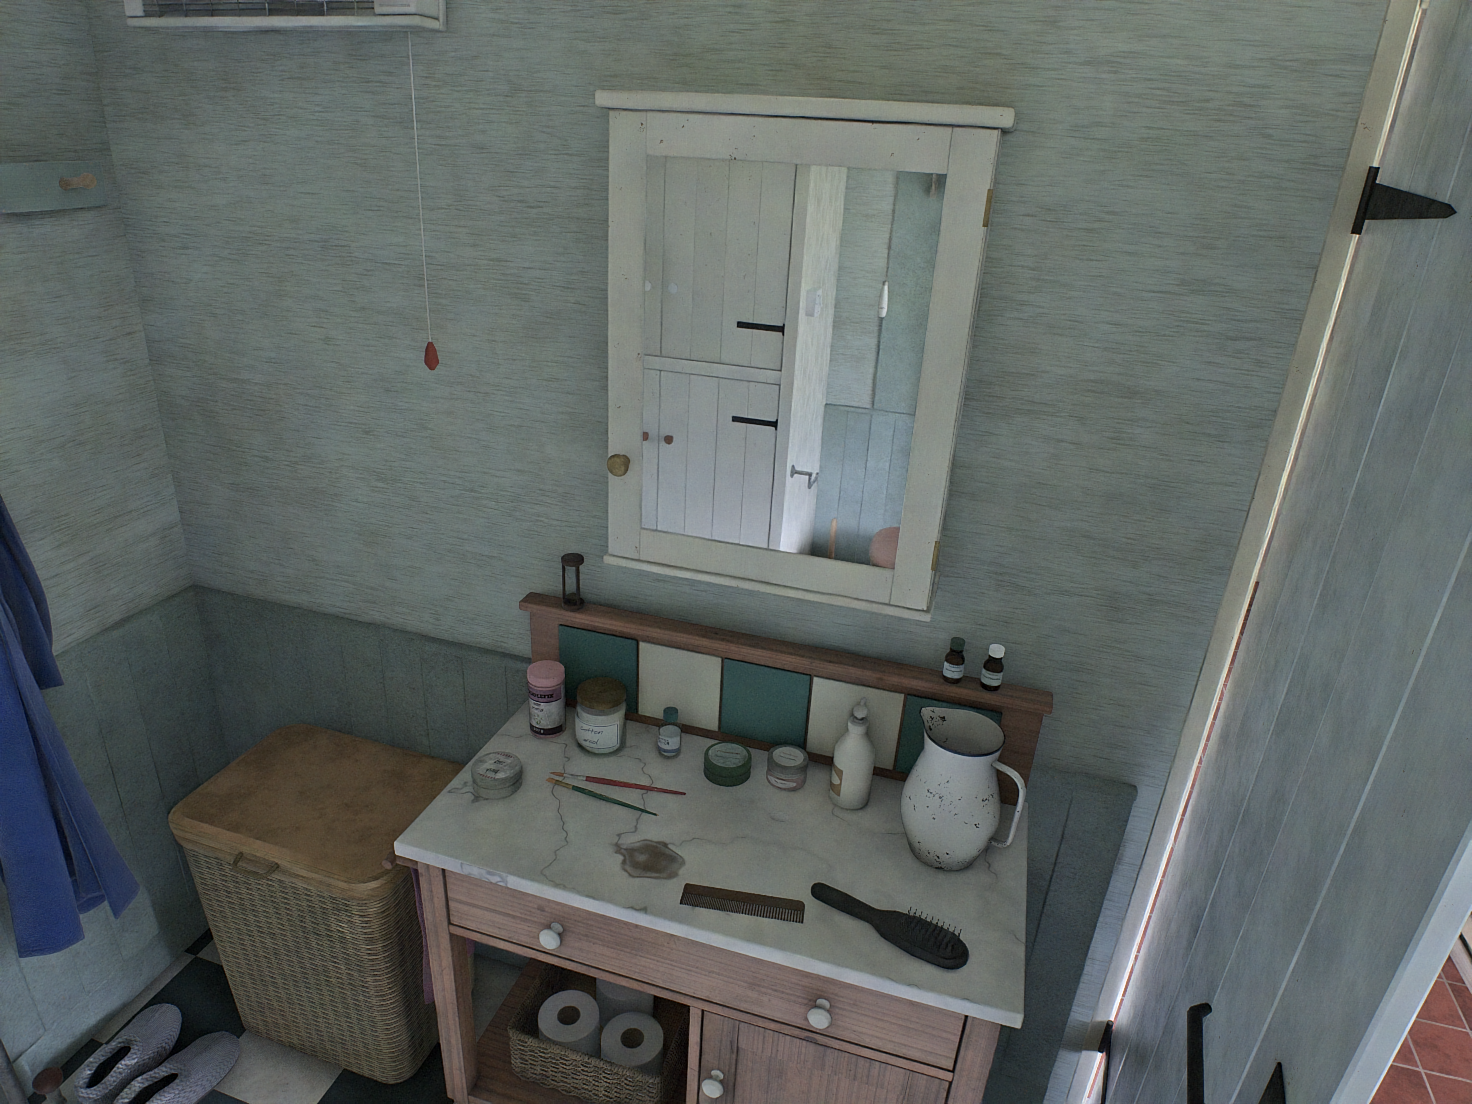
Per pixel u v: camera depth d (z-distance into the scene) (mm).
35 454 1581
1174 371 1249
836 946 1232
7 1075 1515
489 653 1771
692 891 1306
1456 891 533
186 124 1552
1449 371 715
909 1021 1237
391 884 1593
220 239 1619
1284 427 1234
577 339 1491
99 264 1636
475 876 1341
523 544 1674
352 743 1887
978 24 1162
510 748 1595
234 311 1669
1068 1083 1780
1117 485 1328
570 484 1597
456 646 1788
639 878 1329
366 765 1825
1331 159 1105
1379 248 1022
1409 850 594
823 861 1381
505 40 1343
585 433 1551
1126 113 1151
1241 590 1332
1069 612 1421
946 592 1469
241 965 1784
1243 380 1227
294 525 1820
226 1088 1788
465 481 1659
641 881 1323
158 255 1672
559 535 1644
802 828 1446
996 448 1360
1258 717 1121
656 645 1601
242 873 1572
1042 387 1308
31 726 1484
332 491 1759
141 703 1872
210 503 1866
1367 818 682
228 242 1617
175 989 1989
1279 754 983
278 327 1654
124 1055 1822
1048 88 1166
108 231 1642
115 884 1645
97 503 1715
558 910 1357
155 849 1964
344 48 1419
